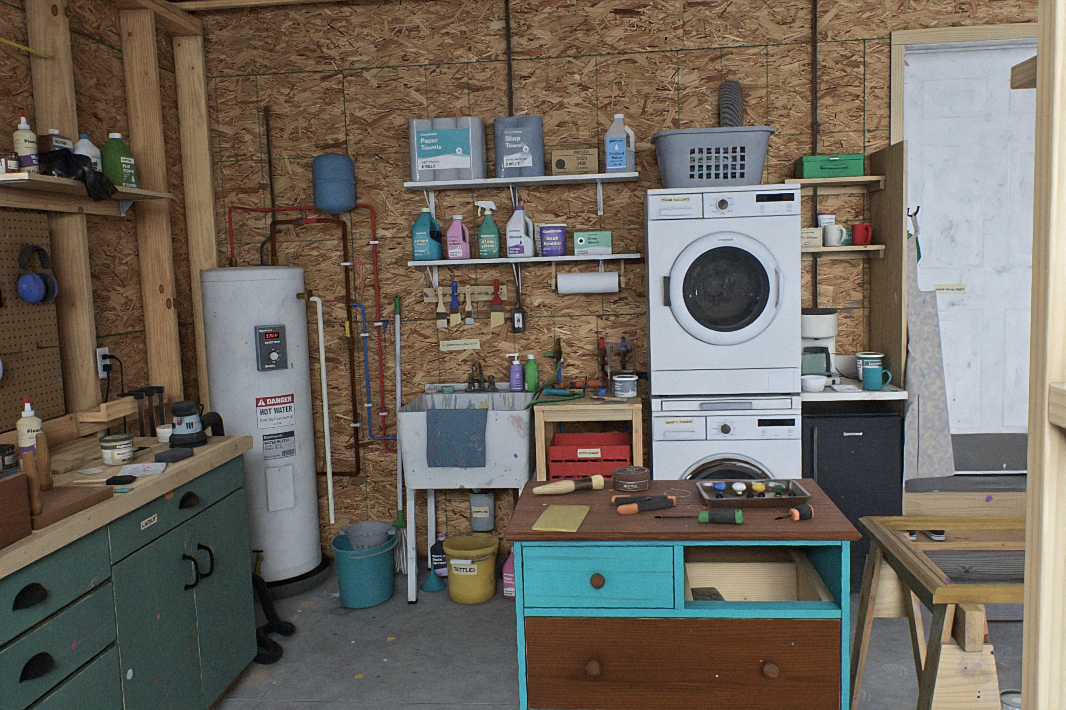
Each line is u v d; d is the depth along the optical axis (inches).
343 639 134.29
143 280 149.76
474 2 158.00
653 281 135.68
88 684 82.97
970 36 149.82
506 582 147.86
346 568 145.24
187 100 163.53
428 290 163.68
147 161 147.44
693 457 138.01
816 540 74.66
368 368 167.24
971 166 156.81
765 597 92.79
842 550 75.03
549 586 77.93
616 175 149.36
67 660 79.95
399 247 164.14
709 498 81.87
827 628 75.88
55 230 125.09
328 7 160.65
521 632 78.64
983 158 156.48
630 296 160.91
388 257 164.55
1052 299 14.79
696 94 155.94
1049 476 15.10
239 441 115.15
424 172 152.68
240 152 165.17
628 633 77.68
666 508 82.85
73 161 111.86
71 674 87.18
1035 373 15.36
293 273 151.90
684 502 84.66
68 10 131.80
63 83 122.66
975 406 161.32
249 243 166.90
